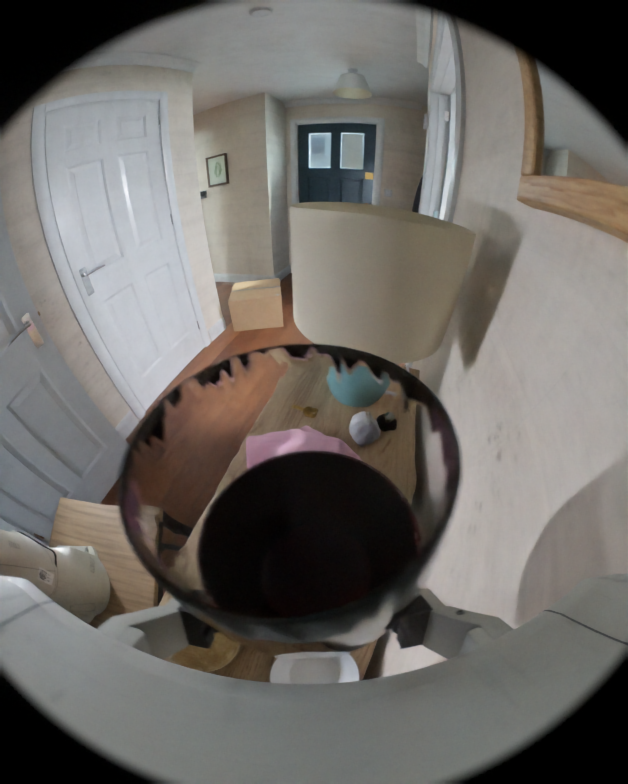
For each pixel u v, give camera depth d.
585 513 0.059
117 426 1.265
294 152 1.912
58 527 0.358
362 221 0.184
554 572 0.062
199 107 1.153
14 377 0.486
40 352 0.585
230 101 1.182
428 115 0.652
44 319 0.659
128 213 0.874
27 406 0.568
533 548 0.088
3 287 0.331
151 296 1.292
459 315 0.355
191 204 1.256
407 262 0.201
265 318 2.072
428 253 0.192
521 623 0.062
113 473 1.103
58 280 0.663
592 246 0.058
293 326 2.167
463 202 0.335
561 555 0.064
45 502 0.672
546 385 0.121
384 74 0.650
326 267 0.237
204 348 1.966
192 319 1.729
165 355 1.563
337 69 0.672
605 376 0.063
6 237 0.249
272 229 2.381
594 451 0.065
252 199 2.115
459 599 0.136
